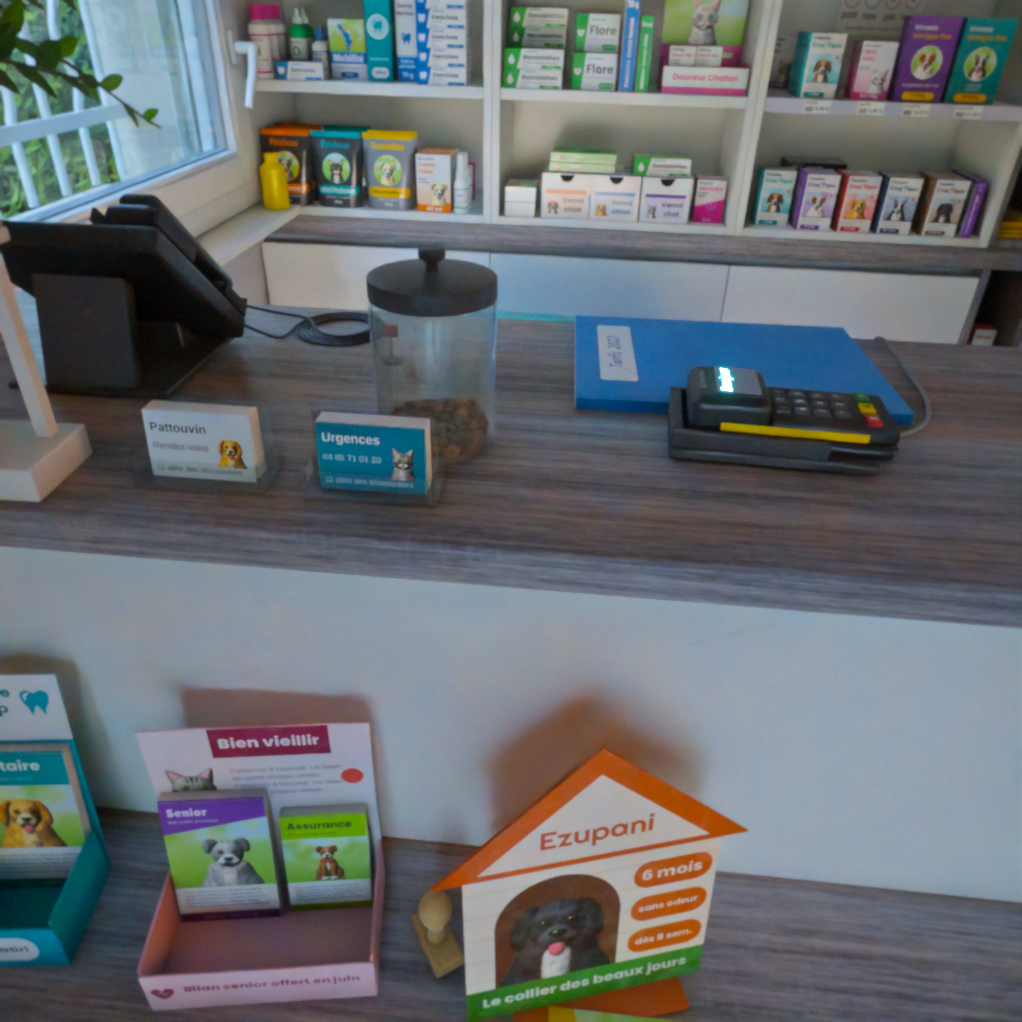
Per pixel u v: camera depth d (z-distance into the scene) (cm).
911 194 187.3
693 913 70.3
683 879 67.8
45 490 60.5
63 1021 70.0
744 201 190.9
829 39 174.1
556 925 66.8
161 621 72.0
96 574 69.6
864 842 78.9
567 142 217.7
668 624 66.3
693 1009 72.1
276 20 191.8
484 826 83.5
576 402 75.8
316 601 68.8
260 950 75.4
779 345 88.7
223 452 61.8
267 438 69.7
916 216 194.1
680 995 72.8
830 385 79.5
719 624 65.8
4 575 70.8
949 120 205.9
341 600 68.5
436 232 198.3
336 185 199.8
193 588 69.4
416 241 206.7
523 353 88.0
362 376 81.6
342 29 188.5
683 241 193.6
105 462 65.4
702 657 67.9
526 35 186.7
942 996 73.6
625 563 56.0
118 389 75.1
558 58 179.7
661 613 65.8
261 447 63.2
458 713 74.6
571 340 91.8
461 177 195.7
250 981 69.5
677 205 194.0
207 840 73.6
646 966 72.3
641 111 211.8
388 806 83.3
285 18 208.3
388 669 72.4
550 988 70.6
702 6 184.4
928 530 59.8
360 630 70.1
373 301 60.7
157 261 69.4
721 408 65.5
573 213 197.4
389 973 74.1
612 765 59.7
